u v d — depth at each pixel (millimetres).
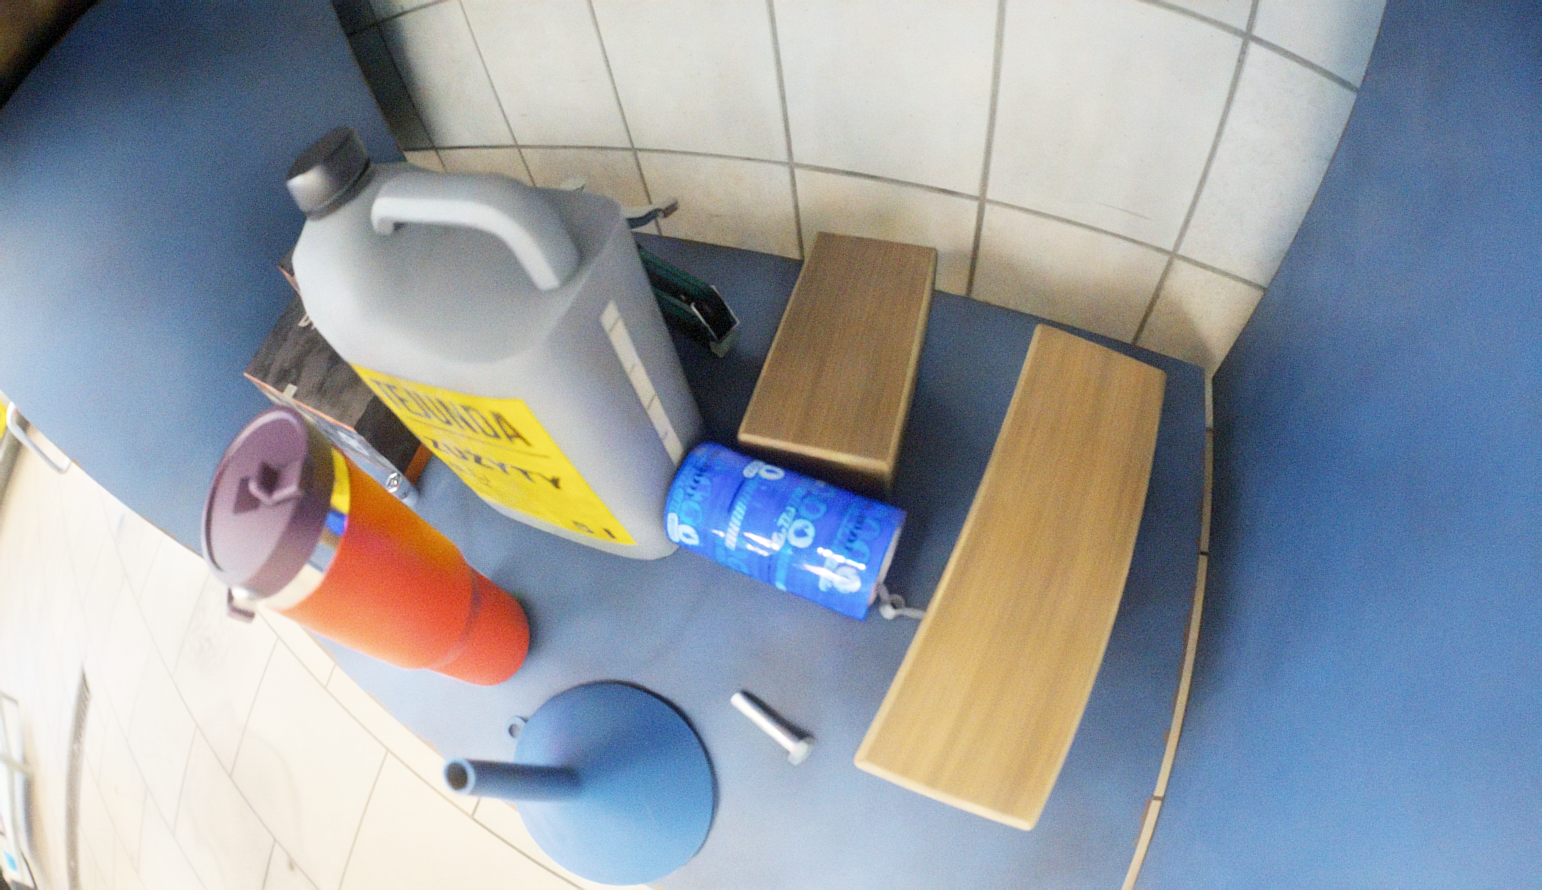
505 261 252
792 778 331
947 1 397
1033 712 267
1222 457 404
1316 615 214
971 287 661
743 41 495
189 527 424
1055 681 274
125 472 328
